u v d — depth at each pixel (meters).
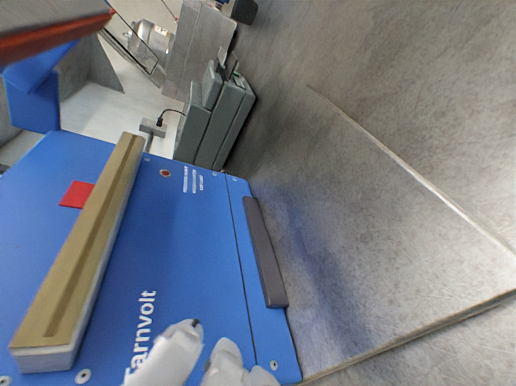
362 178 0.207
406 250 0.160
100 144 0.323
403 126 0.206
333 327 0.197
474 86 0.166
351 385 0.193
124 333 0.175
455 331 0.144
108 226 0.191
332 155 0.249
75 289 0.148
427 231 0.151
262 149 0.465
